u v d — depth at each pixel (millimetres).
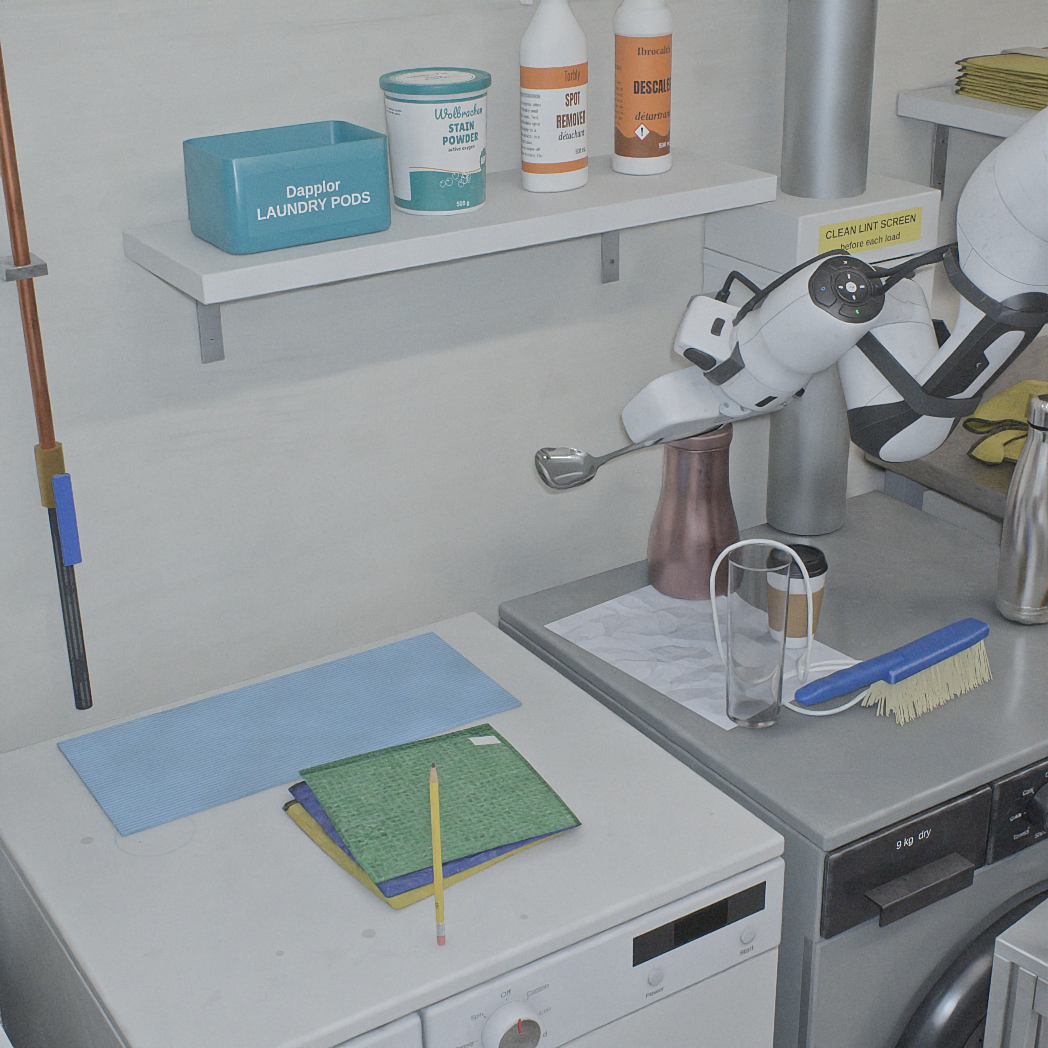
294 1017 1332
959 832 1651
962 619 1926
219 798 1611
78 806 1610
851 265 1532
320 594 1923
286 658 1927
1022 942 1411
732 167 1854
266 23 1662
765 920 1566
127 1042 1319
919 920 1672
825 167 1952
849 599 1977
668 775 1641
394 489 1929
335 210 1583
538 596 1999
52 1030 1577
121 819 1582
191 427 1765
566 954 1437
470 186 1676
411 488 1942
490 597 2059
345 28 1709
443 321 1889
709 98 1985
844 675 1665
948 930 1705
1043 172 1338
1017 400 2234
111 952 1409
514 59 1826
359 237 1606
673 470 1940
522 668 1840
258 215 1543
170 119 1642
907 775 1633
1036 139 1343
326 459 1867
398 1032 1359
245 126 1686
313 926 1436
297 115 1712
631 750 1683
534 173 1750
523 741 1702
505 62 1822
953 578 2023
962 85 2112
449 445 1950
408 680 1813
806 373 1587
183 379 1742
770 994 1614
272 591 1886
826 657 1849
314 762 1667
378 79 1747
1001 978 1426
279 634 1911
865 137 1958
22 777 1658
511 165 1869
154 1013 1339
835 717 1734
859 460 2332
